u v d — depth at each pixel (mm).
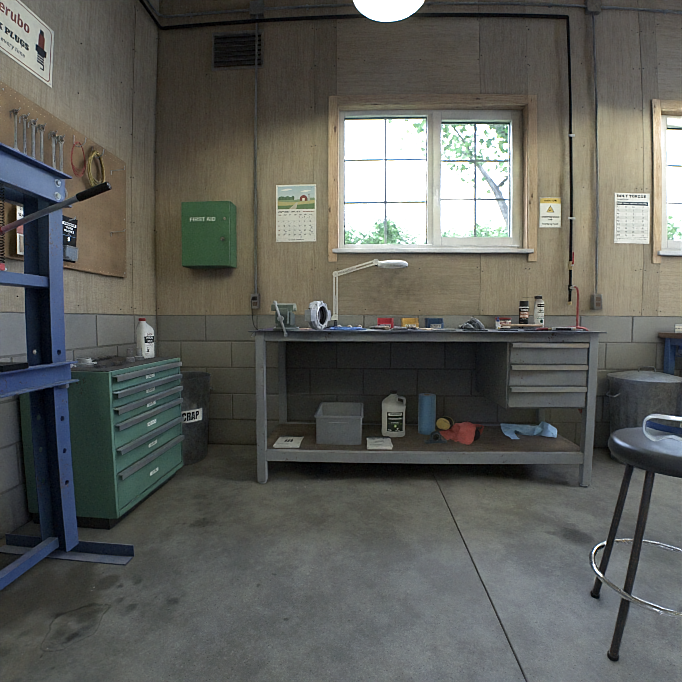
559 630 1139
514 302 2819
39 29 1730
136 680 964
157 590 1328
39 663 990
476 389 2772
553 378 2156
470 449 2277
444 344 2866
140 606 1245
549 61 2702
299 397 2939
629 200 2732
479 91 2742
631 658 1014
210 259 2759
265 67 2806
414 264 2840
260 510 1944
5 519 1617
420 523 1818
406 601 1293
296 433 2613
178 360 2324
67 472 1485
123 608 1231
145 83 2702
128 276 2585
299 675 1002
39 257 1463
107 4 2221
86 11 2046
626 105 2692
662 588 1296
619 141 2711
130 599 1275
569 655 1042
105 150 2263
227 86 2828
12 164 1208
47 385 1352
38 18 1717
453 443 2393
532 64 2710
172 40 2826
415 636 1138
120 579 1378
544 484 2232
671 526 1708
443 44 2733
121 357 2299
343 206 2913
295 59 2792
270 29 2787
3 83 1542
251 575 1430
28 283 1313
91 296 2217
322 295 2886
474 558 1533
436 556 1553
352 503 2027
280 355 2836
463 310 2842
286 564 1502
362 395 2918
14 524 1663
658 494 2044
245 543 1645
